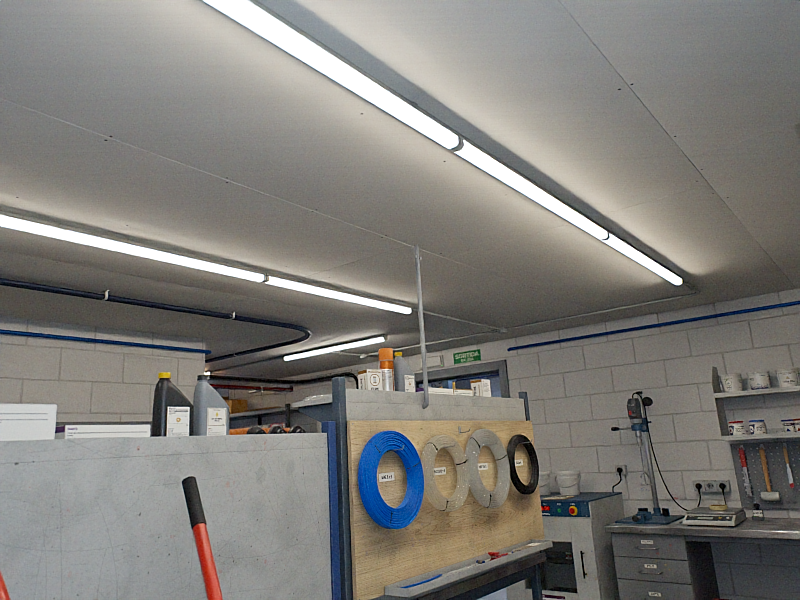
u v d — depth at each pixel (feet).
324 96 5.333
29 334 12.163
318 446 7.071
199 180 6.771
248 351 16.908
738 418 14.153
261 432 6.706
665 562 12.771
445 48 4.796
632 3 4.437
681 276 12.148
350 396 7.642
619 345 16.046
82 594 4.860
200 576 5.651
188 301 11.780
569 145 6.488
